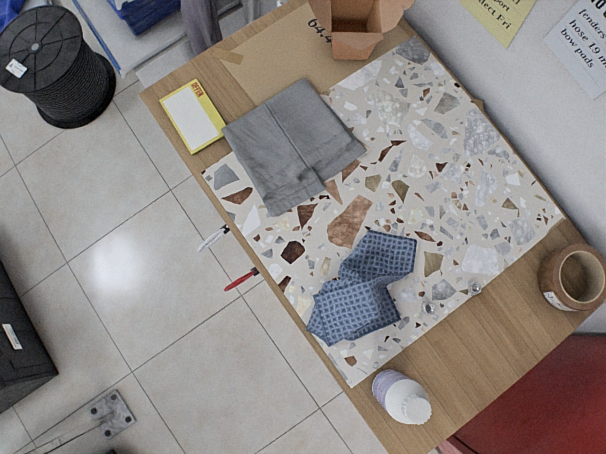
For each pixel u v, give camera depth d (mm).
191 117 736
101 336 1454
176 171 1560
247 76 755
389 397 535
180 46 1392
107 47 1357
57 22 1348
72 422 1400
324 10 664
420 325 676
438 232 703
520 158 727
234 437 1395
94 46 1658
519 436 712
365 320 634
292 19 776
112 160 1569
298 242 701
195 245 1511
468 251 697
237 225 706
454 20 686
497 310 681
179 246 1510
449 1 666
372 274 685
